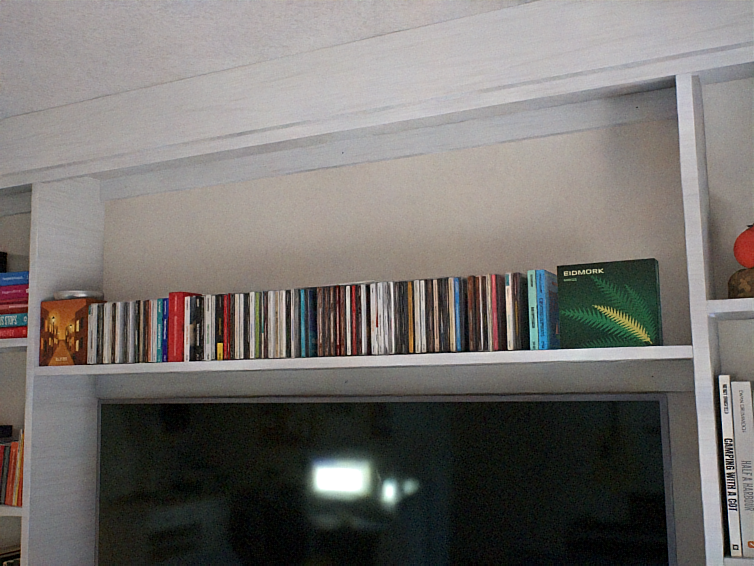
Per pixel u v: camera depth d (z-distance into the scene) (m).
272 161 1.739
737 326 1.328
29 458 1.723
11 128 1.817
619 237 1.424
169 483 1.659
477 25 1.348
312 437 1.525
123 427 1.725
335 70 1.461
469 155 1.562
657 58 1.219
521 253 1.498
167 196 1.879
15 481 1.753
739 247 1.187
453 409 1.409
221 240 1.799
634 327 1.216
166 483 1.662
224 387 1.736
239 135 1.560
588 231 1.449
